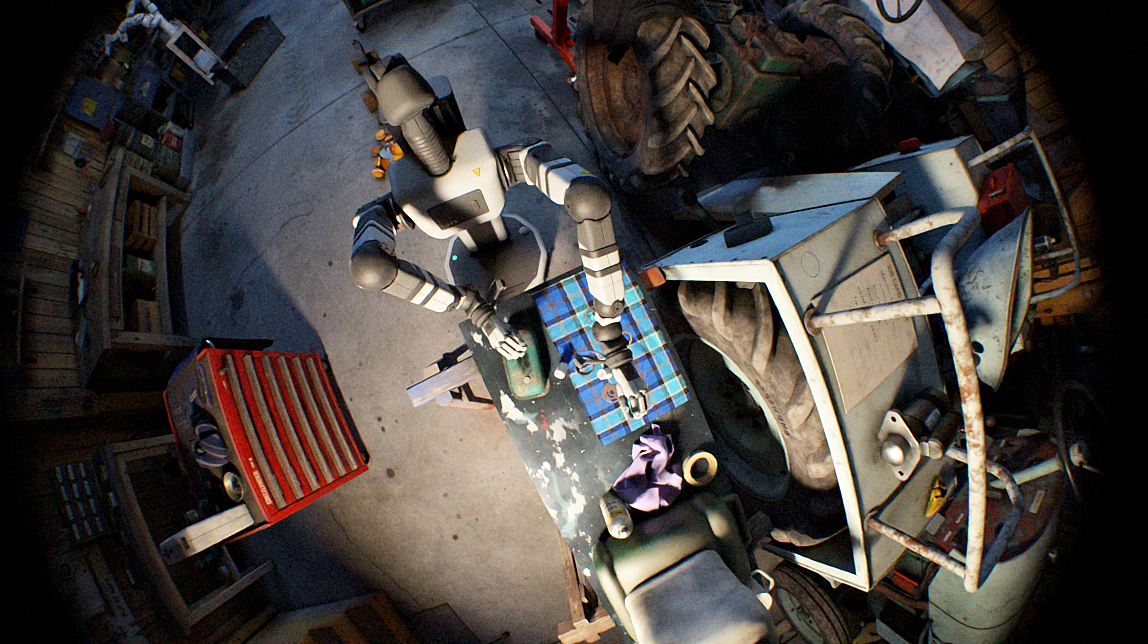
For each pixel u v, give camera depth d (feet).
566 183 1.736
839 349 1.522
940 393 1.263
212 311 5.539
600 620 2.709
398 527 5.271
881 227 1.600
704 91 2.855
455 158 2.109
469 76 5.956
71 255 2.583
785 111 5.075
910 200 2.551
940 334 2.249
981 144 2.845
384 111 1.188
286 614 4.832
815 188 3.370
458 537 5.275
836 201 2.767
